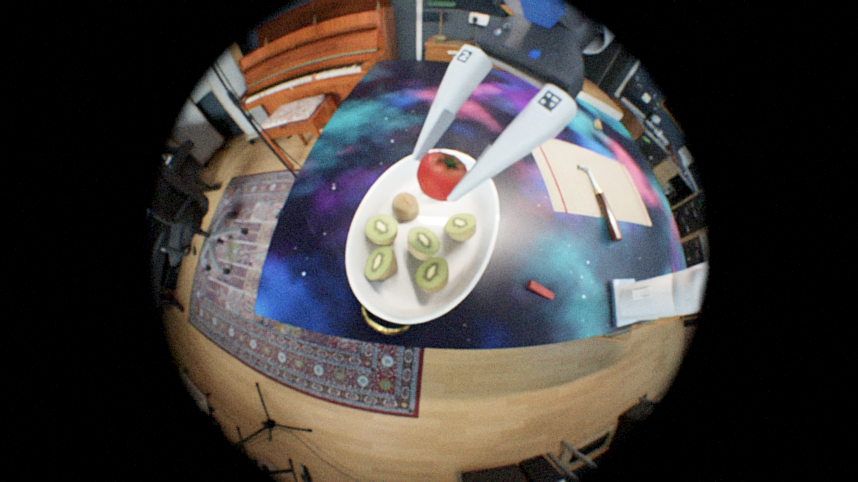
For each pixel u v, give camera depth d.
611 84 0.788
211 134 1.216
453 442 0.712
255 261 1.031
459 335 0.270
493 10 0.594
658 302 0.169
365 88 0.528
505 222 0.343
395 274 0.277
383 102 0.484
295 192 0.353
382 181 0.277
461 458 0.661
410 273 0.279
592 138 0.507
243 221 1.139
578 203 0.371
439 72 0.598
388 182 0.291
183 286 0.864
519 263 0.315
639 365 0.794
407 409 0.788
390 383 0.839
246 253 1.046
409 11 0.673
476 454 0.670
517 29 0.062
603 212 0.352
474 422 0.764
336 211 0.338
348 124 0.440
